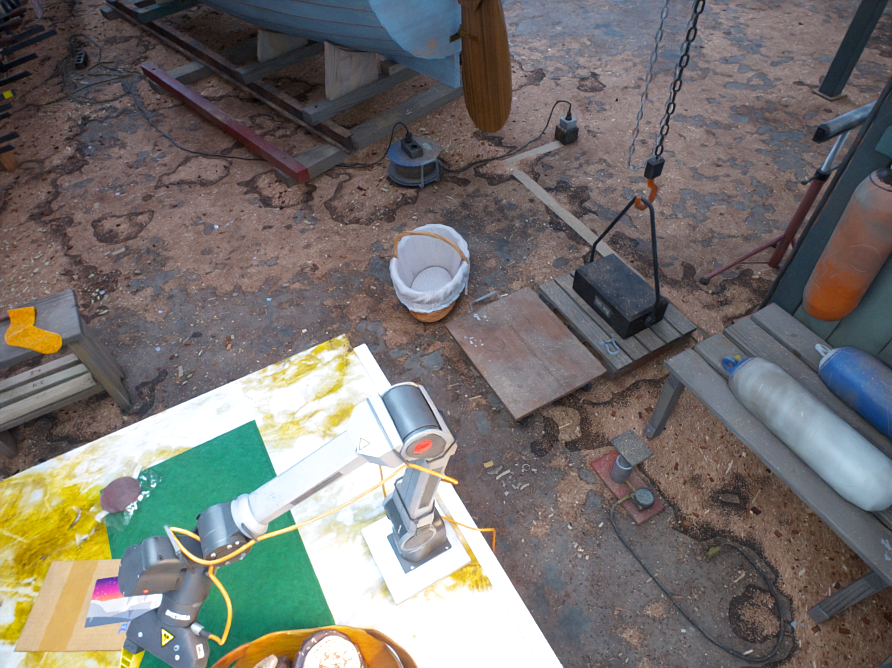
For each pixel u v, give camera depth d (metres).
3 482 1.152
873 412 1.596
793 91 3.697
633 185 3.118
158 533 1.070
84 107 3.849
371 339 2.482
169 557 0.678
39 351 1.903
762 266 2.690
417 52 2.874
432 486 0.832
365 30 2.755
